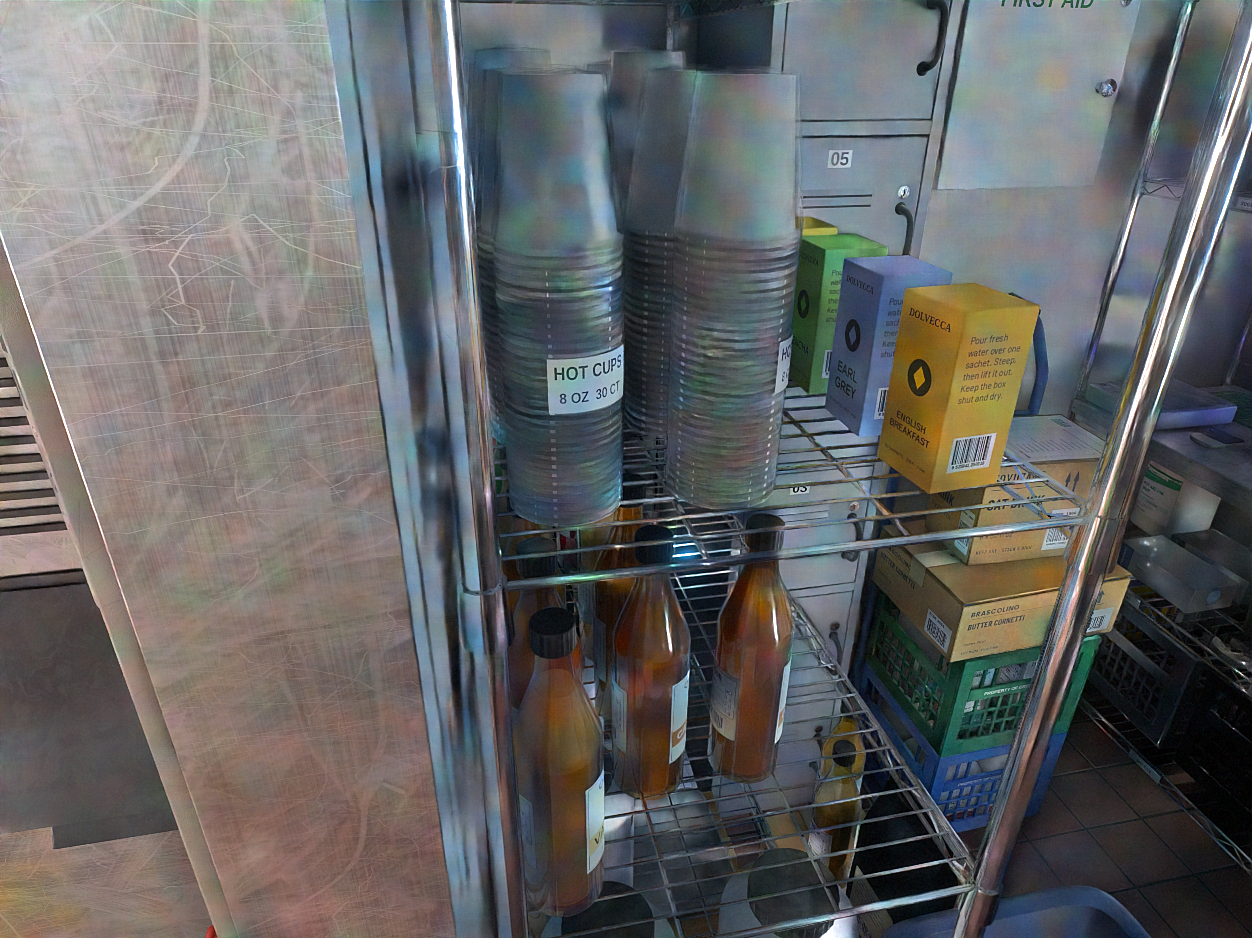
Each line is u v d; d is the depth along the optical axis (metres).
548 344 0.475
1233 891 1.776
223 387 0.284
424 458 0.637
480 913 0.953
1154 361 0.492
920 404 0.571
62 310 0.263
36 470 1.046
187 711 0.342
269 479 0.303
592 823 0.658
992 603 1.570
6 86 0.233
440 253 0.375
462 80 0.349
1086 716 2.254
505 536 0.526
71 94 0.237
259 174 0.257
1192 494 2.027
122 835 1.064
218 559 0.314
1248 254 1.977
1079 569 0.561
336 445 0.303
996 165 1.577
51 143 0.242
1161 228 1.893
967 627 1.583
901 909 1.123
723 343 0.499
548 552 0.506
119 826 1.064
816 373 0.744
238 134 0.251
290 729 0.357
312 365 0.287
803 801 1.981
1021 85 1.516
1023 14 1.458
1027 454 1.565
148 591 0.314
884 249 0.701
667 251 0.590
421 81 0.342
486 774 0.532
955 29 1.219
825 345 0.732
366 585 0.332
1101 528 0.544
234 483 0.301
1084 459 1.548
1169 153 1.810
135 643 0.327
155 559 0.308
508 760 0.527
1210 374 2.123
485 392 0.414
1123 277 1.932
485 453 0.426
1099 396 1.930
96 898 1.125
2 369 0.983
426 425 0.720
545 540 0.696
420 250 0.976
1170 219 1.887
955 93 1.497
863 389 0.648
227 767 0.360
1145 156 1.752
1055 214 1.819
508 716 0.513
